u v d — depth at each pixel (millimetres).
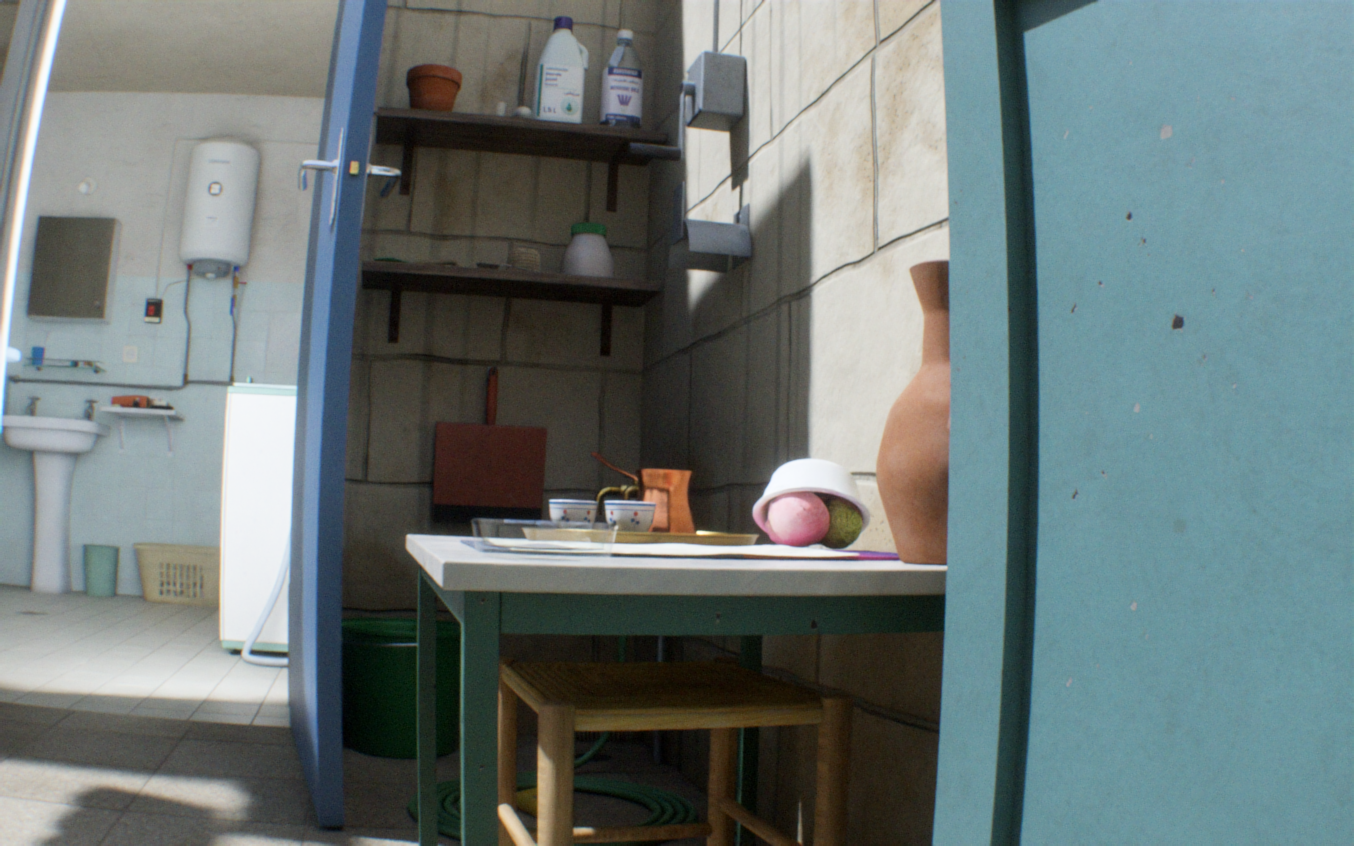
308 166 1673
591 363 2598
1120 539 645
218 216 4968
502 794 1206
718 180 2118
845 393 1505
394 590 2431
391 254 2482
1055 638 686
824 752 1014
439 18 2548
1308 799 501
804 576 814
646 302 2576
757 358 1856
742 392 1922
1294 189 539
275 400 3461
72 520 5013
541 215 2588
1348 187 506
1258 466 557
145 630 3761
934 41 1280
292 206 5467
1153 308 631
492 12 2586
